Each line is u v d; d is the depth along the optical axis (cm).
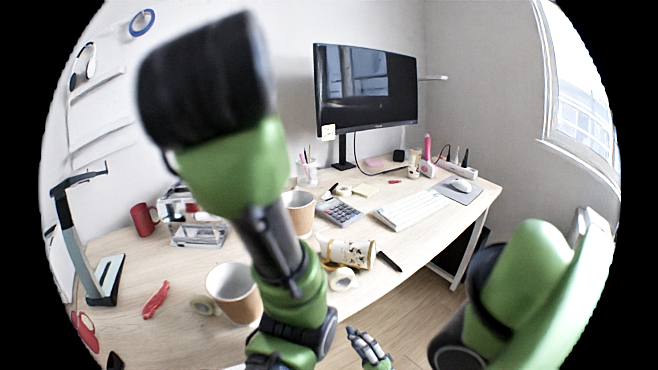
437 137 146.5
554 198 80.7
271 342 25.1
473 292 17.2
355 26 96.2
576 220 58.7
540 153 85.1
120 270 43.8
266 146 12.8
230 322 39.6
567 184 70.9
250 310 36.8
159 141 9.7
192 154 11.8
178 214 56.0
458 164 109.7
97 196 55.1
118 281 39.9
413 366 83.6
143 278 45.2
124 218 66.3
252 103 10.2
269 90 10.3
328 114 77.4
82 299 25.9
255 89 9.6
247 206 13.4
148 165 68.5
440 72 127.5
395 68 87.6
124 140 57.0
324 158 115.2
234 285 43.1
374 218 75.2
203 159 11.9
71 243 23.6
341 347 99.3
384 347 97.3
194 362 28.4
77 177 28.4
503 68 89.3
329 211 76.1
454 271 132.9
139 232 60.2
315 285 24.0
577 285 5.8
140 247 56.5
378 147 133.5
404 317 113.9
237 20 8.2
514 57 79.6
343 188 91.5
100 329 22.2
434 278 138.7
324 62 70.0
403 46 117.4
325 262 57.8
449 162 110.5
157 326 33.3
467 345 15.1
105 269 41.5
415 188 93.7
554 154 76.5
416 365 83.8
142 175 67.9
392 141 138.7
